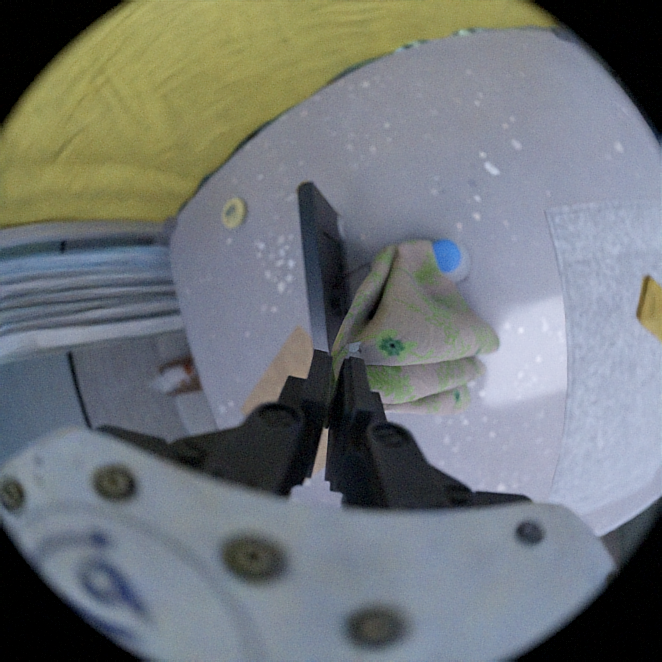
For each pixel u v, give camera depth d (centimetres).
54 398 81.4
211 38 19.5
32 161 17.0
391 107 35.7
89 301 64.9
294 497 62.9
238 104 40.5
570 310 27.2
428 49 27.8
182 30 14.7
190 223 68.6
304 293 50.9
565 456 28.0
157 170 50.7
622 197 17.1
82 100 15.9
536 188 27.1
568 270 26.5
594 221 22.1
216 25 16.9
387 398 13.2
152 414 134.0
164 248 100.8
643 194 13.0
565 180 23.7
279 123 48.0
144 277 90.3
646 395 17.3
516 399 33.6
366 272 44.0
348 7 18.5
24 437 53.9
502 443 35.1
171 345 147.7
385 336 12.1
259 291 56.9
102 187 41.9
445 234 36.4
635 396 19.3
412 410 16.5
